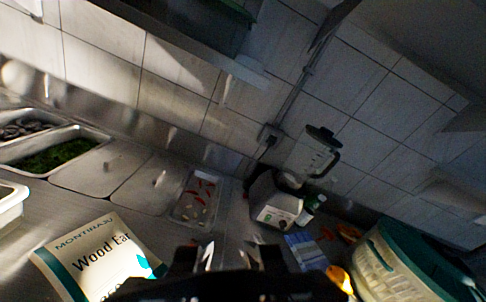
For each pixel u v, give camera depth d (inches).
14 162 20.66
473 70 20.20
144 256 15.05
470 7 13.24
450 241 42.83
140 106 28.54
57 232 15.21
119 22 22.72
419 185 34.29
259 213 25.24
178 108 28.41
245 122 29.13
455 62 20.45
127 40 23.74
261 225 26.83
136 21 13.16
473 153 30.11
